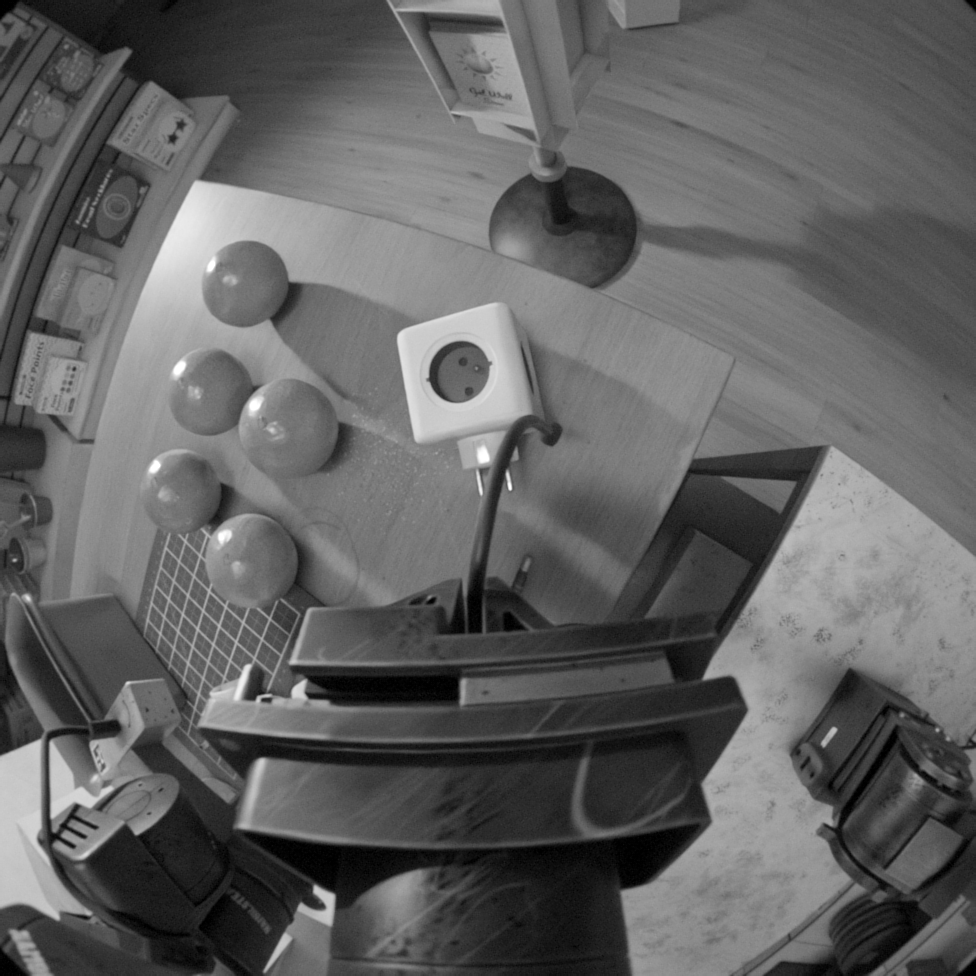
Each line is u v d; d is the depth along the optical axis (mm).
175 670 436
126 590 455
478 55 486
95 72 925
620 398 327
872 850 164
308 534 387
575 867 63
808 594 326
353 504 376
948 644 289
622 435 327
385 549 370
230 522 337
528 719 76
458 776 71
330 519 381
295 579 392
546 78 518
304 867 81
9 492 1511
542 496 341
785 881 324
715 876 342
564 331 334
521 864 60
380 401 368
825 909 752
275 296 349
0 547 1526
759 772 335
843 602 318
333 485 379
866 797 196
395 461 366
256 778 69
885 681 306
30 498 1475
